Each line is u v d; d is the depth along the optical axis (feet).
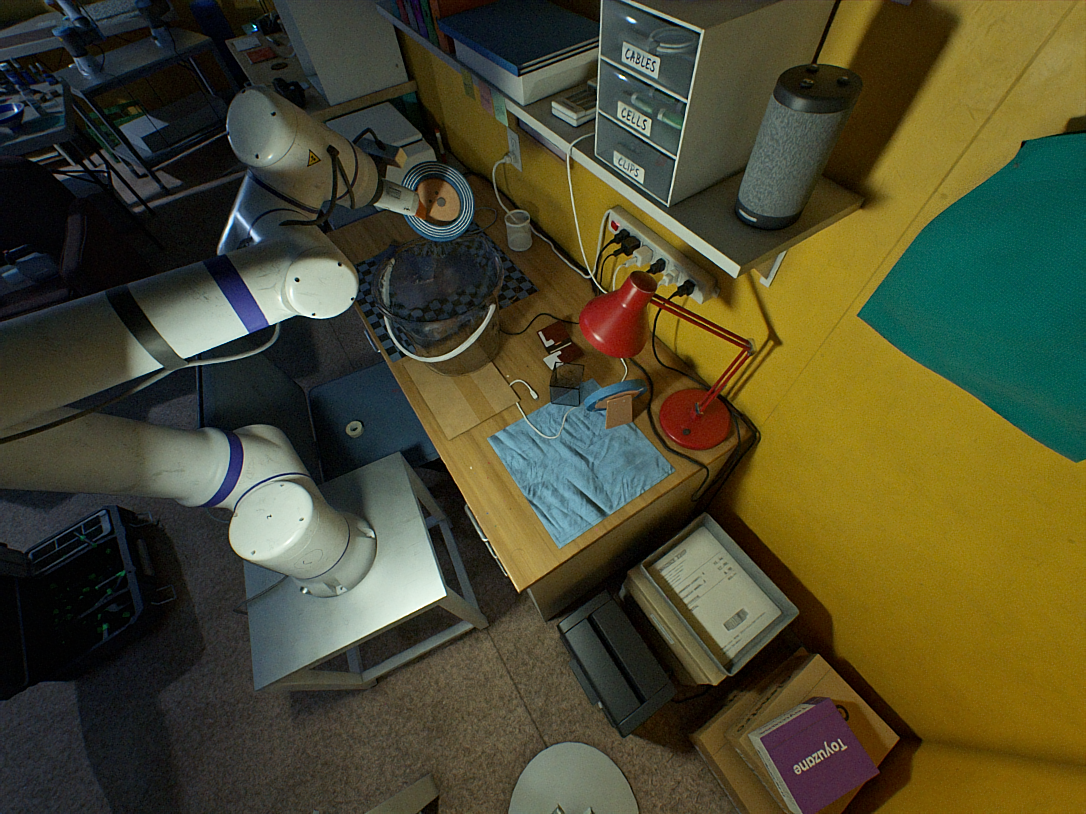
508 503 3.266
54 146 10.943
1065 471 1.890
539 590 3.528
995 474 2.133
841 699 3.615
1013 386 1.691
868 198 2.011
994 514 2.232
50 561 5.471
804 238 1.962
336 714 4.684
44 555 5.547
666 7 1.637
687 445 3.383
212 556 5.680
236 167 10.868
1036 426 1.773
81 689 4.964
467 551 5.513
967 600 2.617
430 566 3.437
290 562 2.772
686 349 3.761
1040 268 1.452
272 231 1.927
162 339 1.671
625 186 2.191
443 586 3.353
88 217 6.803
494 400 3.750
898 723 3.821
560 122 2.552
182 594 5.448
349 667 4.516
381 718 4.640
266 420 3.837
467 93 3.163
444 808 4.228
